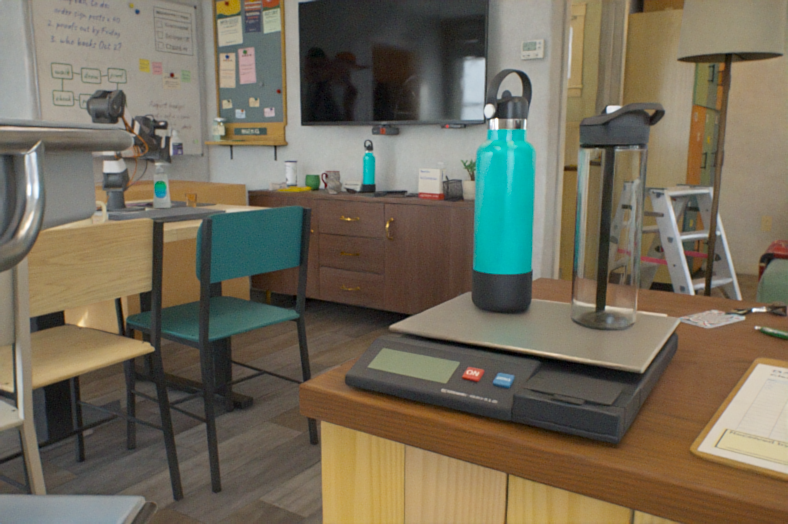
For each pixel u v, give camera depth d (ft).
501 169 2.622
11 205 1.891
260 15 13.989
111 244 5.537
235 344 11.175
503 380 2.118
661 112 2.304
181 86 14.595
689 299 3.664
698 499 1.684
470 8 11.176
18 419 4.509
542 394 1.994
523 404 1.988
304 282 7.202
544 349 2.263
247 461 7.098
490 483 2.085
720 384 2.381
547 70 10.929
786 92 16.213
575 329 2.505
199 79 14.962
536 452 1.908
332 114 13.040
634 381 2.124
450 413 2.120
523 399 1.986
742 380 2.393
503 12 11.180
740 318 3.217
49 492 6.466
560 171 11.622
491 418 2.082
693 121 13.764
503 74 2.603
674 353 2.618
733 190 17.152
